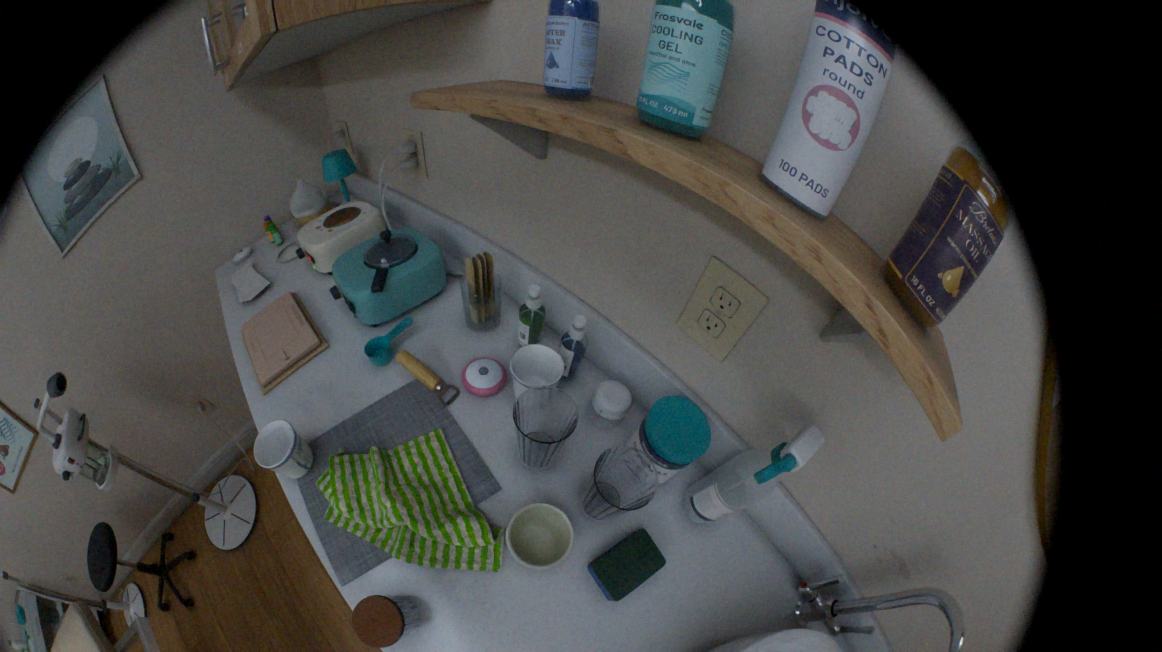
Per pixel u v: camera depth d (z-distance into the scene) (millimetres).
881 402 208
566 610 426
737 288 299
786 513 397
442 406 554
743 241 259
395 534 459
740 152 184
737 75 125
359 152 721
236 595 1163
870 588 293
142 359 747
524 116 200
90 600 662
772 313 283
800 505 383
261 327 615
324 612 1176
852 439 263
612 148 176
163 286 670
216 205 643
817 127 79
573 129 183
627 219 358
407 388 569
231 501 1311
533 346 507
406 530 447
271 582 1210
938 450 150
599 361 578
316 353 601
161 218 509
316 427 539
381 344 598
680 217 300
